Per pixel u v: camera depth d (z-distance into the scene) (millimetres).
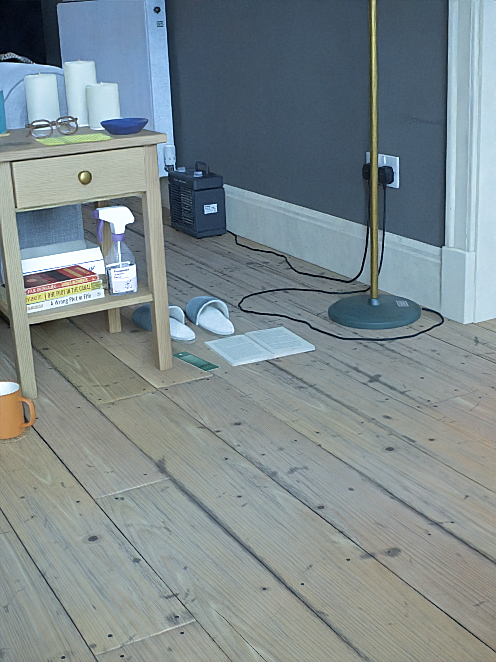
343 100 2846
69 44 4533
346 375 2206
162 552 1523
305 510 1630
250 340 2436
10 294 2056
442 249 2525
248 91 3337
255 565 1476
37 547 1551
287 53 3068
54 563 1504
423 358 2288
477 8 2269
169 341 2272
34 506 1682
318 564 1471
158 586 1433
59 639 1319
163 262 2211
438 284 2587
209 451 1861
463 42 2324
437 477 1720
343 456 1816
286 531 1568
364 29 2689
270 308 2711
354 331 2494
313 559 1485
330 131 2938
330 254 3035
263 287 2912
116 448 1891
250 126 3372
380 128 2714
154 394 2146
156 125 3833
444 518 1583
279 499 1670
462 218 2454
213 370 2271
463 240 2467
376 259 2556
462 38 2325
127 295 2230
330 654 1266
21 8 4842
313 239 3107
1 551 1543
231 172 3564
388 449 1836
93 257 2369
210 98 3600
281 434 1921
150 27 3715
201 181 3465
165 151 3830
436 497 1651
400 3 2530
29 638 1324
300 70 3020
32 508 1675
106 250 2490
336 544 1523
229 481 1741
